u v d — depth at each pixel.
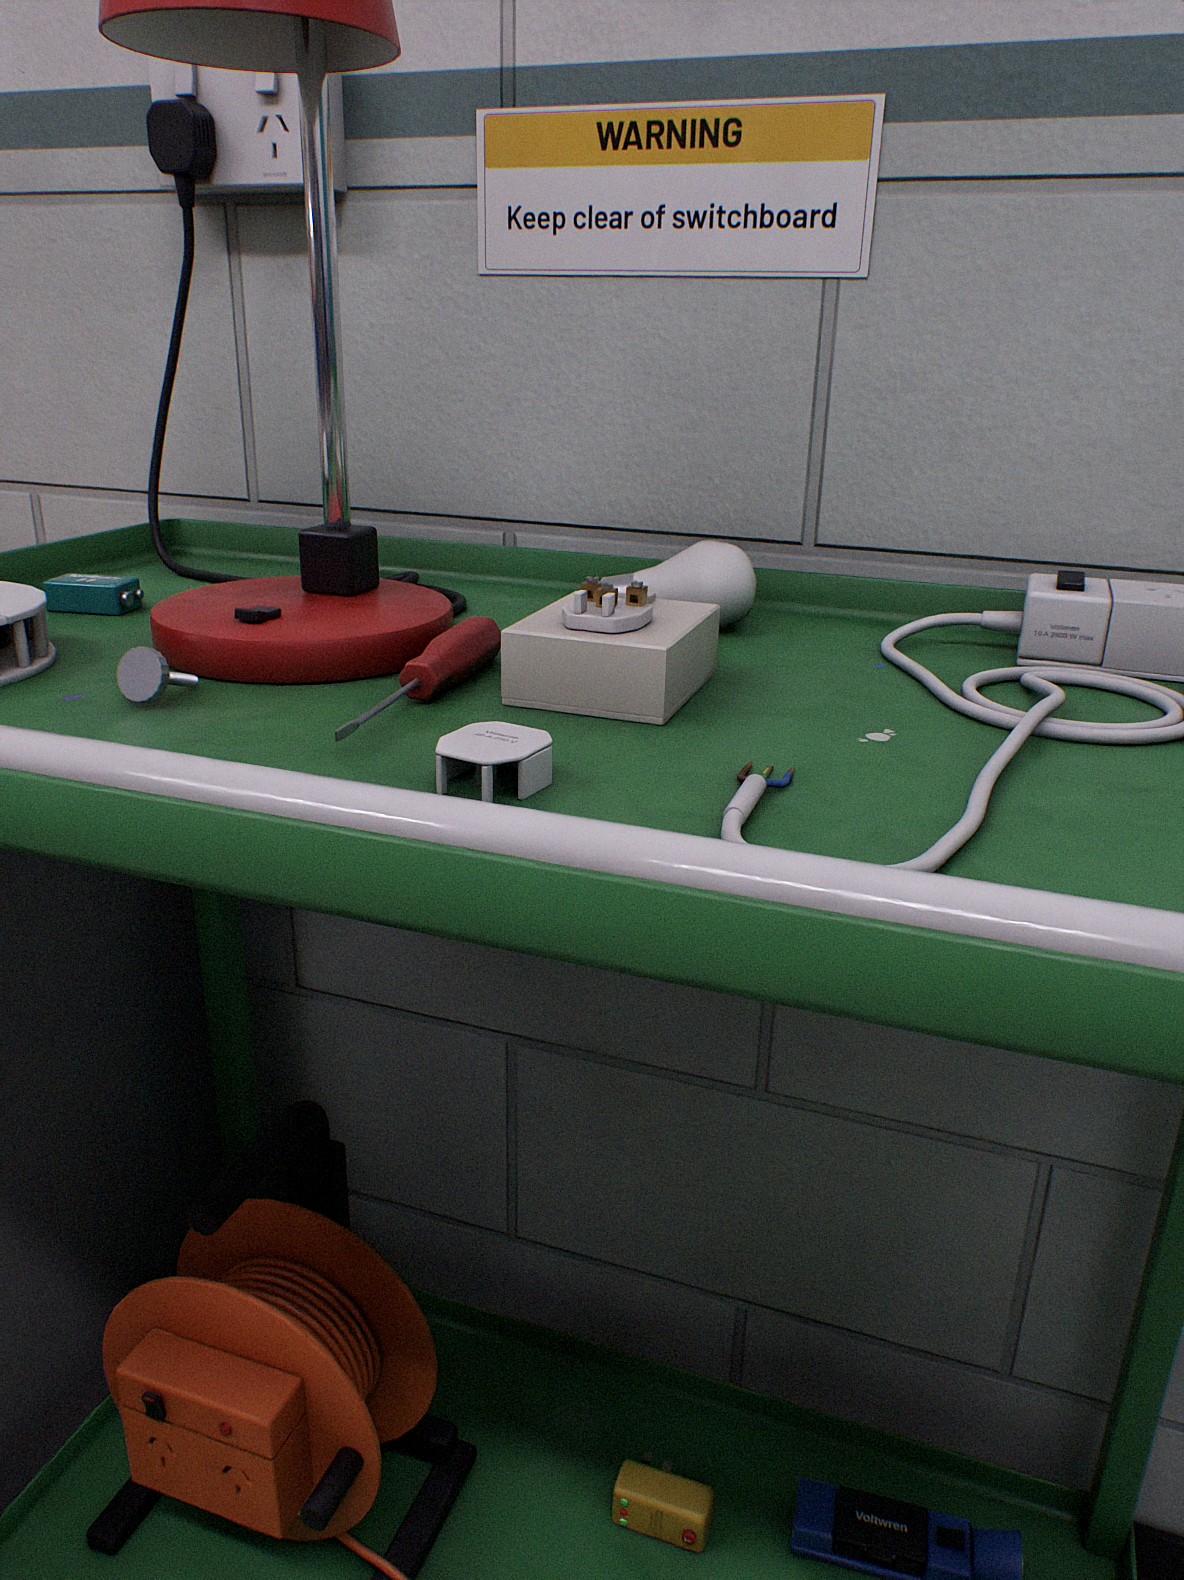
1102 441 0.655
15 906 0.800
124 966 0.913
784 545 0.734
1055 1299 0.849
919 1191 0.858
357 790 0.353
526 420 0.763
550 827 0.332
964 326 0.659
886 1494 0.873
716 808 0.414
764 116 0.657
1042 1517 0.859
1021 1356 0.875
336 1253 0.797
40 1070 0.844
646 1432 0.918
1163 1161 0.786
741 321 0.698
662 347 0.719
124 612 0.664
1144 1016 0.269
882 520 0.709
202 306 0.814
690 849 0.320
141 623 0.646
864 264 0.665
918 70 0.626
